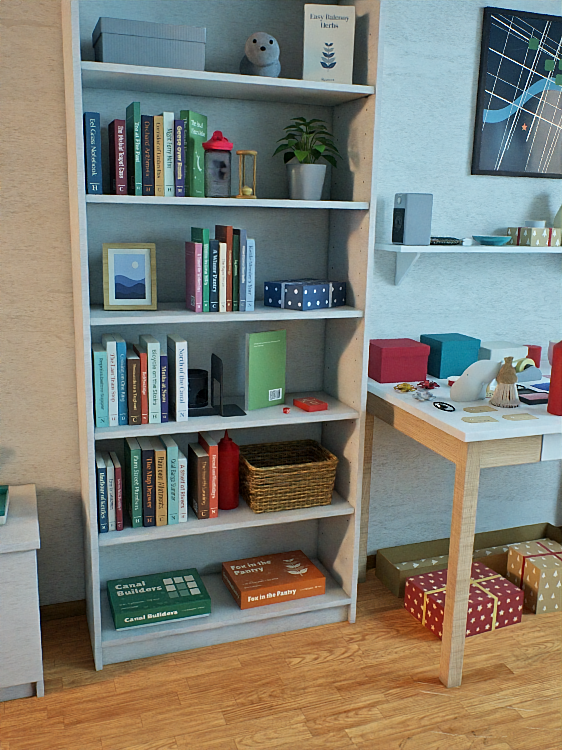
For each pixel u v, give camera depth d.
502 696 1.961
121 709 1.875
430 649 2.164
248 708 1.890
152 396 1.967
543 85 2.449
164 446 2.045
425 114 2.343
